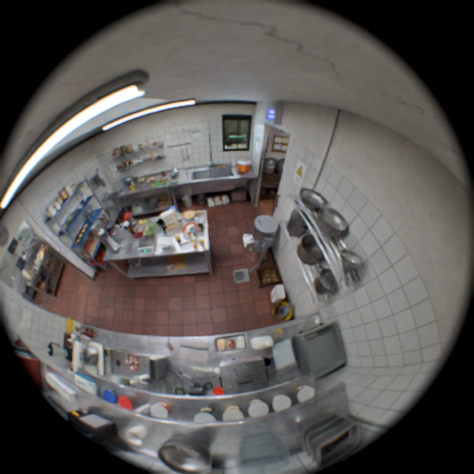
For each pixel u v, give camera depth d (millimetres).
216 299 2278
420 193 286
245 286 2434
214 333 1917
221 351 1093
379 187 571
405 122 137
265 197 3874
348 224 918
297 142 1372
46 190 960
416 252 349
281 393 497
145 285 2350
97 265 2272
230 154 3205
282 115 1479
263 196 3877
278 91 662
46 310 755
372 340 565
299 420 222
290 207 1878
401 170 374
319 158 1101
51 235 1159
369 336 606
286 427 208
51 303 1525
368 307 687
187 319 2034
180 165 3198
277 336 1183
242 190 3794
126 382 673
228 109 2306
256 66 238
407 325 318
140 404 369
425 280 269
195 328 1950
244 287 2422
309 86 345
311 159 1223
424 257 292
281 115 1478
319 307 1336
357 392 311
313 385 498
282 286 2051
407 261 410
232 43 107
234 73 331
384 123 323
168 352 1043
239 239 3087
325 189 1131
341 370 706
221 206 3776
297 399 452
